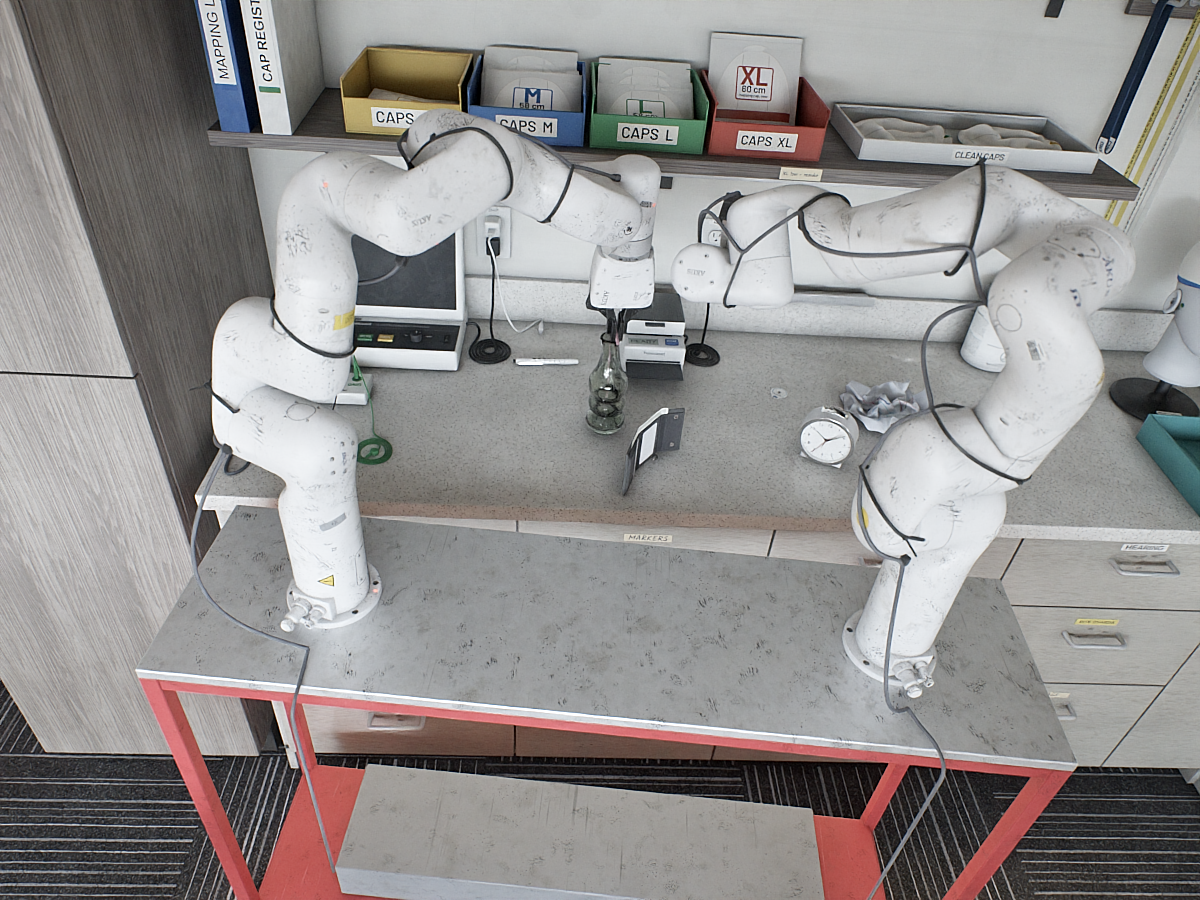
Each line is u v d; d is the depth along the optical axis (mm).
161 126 1259
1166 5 1453
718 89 1489
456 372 1658
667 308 1772
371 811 1529
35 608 1514
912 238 812
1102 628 1637
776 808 1588
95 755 1910
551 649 1099
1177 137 1586
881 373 1767
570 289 1789
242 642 1074
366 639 1091
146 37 1203
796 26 1496
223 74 1267
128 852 1747
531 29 1489
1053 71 1553
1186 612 1612
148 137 1221
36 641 1571
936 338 1886
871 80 1556
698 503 1400
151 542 1418
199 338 1425
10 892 1671
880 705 1066
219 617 1103
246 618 1104
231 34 1234
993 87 1569
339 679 1040
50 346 1176
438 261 1660
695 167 1374
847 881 1587
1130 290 1843
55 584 1476
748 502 1411
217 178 1472
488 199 901
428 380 1629
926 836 1896
